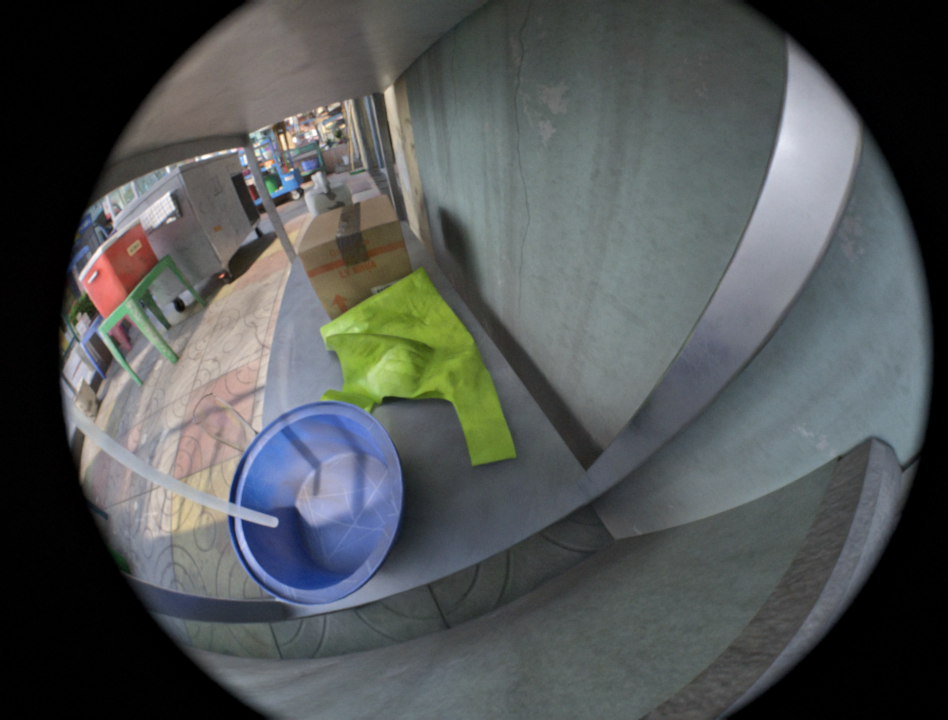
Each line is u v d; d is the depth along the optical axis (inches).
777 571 2.31
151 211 23.26
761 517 4.54
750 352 3.08
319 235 17.23
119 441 18.10
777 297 2.44
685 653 2.14
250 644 8.39
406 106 22.39
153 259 27.05
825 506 2.40
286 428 10.79
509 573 15.66
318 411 11.33
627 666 2.71
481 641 8.22
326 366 18.03
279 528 9.28
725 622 2.22
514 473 12.82
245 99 8.00
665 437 5.43
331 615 12.53
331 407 11.48
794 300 2.23
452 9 5.45
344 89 16.54
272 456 10.39
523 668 4.46
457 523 11.21
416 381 15.80
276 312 38.03
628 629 4.18
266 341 33.15
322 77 10.76
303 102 15.89
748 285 2.80
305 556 9.20
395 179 32.34
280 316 22.76
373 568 7.02
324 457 12.89
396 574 9.47
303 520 10.68
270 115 15.23
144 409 23.59
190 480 17.92
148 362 31.74
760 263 2.52
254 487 9.08
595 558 14.59
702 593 3.66
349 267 18.00
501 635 8.16
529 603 11.87
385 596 8.72
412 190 34.79
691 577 4.71
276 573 6.58
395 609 13.60
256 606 5.96
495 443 13.37
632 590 6.43
